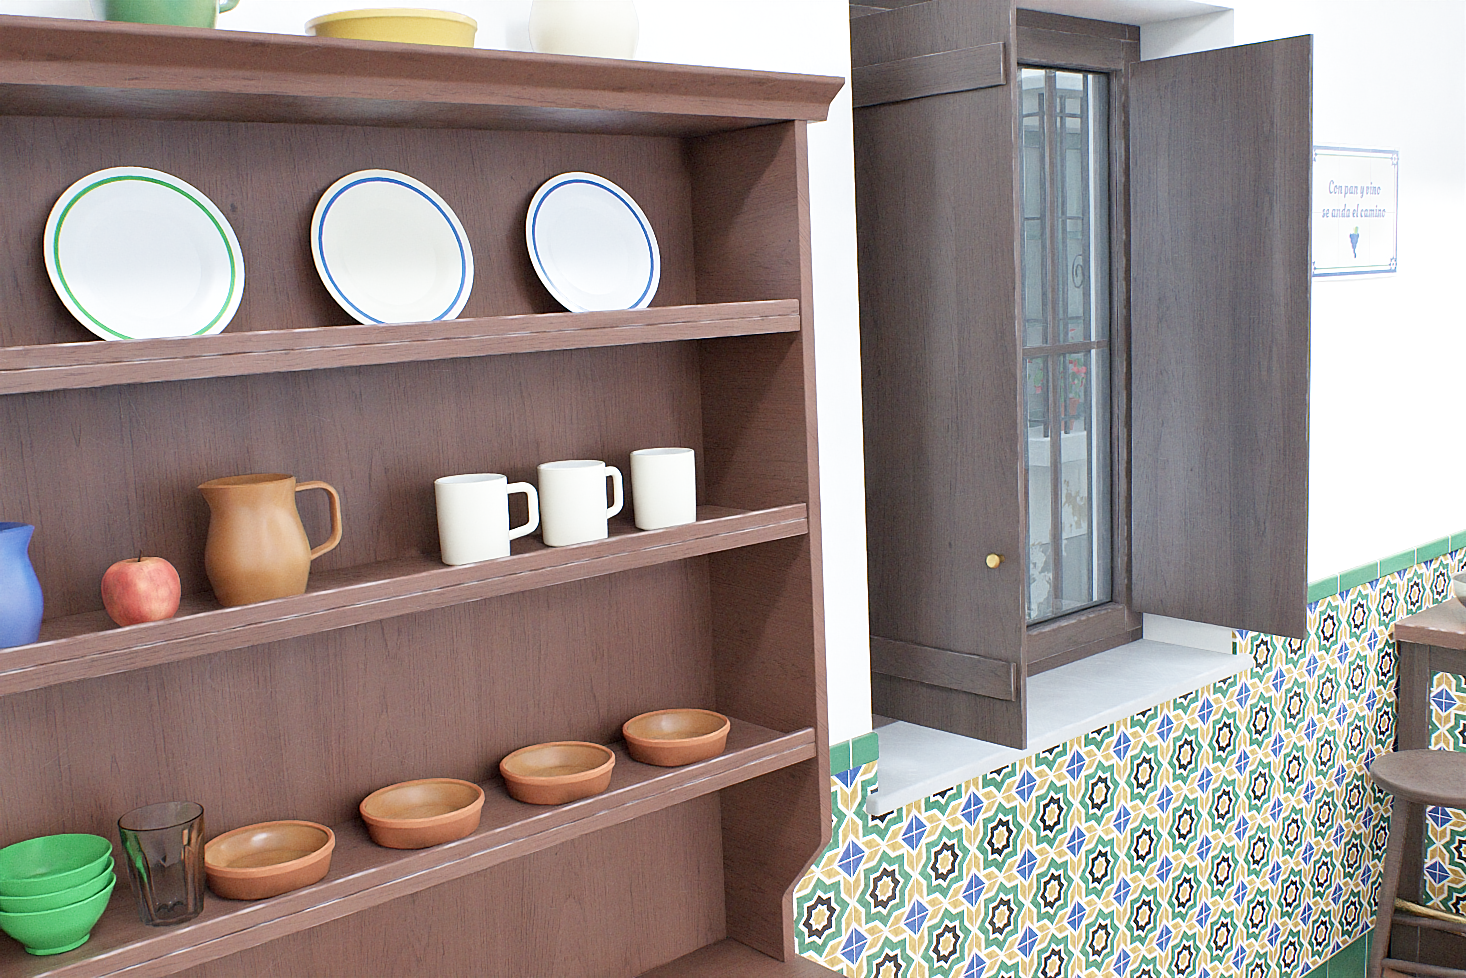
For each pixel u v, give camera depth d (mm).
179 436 1542
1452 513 3749
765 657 1979
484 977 1855
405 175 1682
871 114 2299
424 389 1729
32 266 1431
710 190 1938
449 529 1644
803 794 1957
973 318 2207
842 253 2214
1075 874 2742
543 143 1809
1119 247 3031
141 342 1308
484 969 1854
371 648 1712
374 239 1654
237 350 1368
